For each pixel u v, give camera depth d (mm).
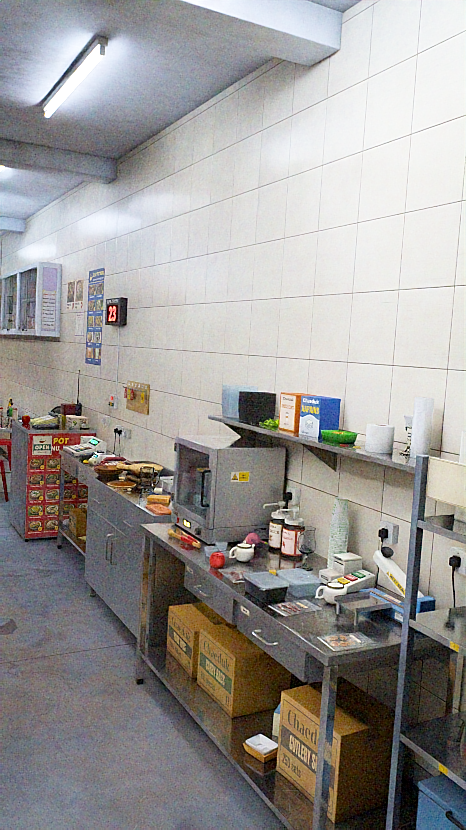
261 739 2892
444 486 2151
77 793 2825
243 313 3997
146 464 4860
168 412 4952
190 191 4656
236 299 4072
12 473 6709
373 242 2988
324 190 3307
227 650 3152
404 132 2823
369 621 2526
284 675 3222
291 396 3208
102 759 3065
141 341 5441
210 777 2982
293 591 2796
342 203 3182
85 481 5370
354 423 3090
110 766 3018
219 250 4271
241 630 2738
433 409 2666
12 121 5098
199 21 3011
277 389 3663
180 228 4796
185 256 4718
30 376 8971
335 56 3240
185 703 3220
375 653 2303
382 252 2935
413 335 2766
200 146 4525
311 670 2361
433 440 2665
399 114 2850
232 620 2811
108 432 6141
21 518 6319
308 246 3421
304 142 3461
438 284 2649
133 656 4092
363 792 2505
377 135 2971
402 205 2830
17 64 4025
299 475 3472
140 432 5444
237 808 2791
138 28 3474
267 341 3758
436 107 2667
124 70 4020
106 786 2880
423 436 2565
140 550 4014
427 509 2689
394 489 2856
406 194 2812
